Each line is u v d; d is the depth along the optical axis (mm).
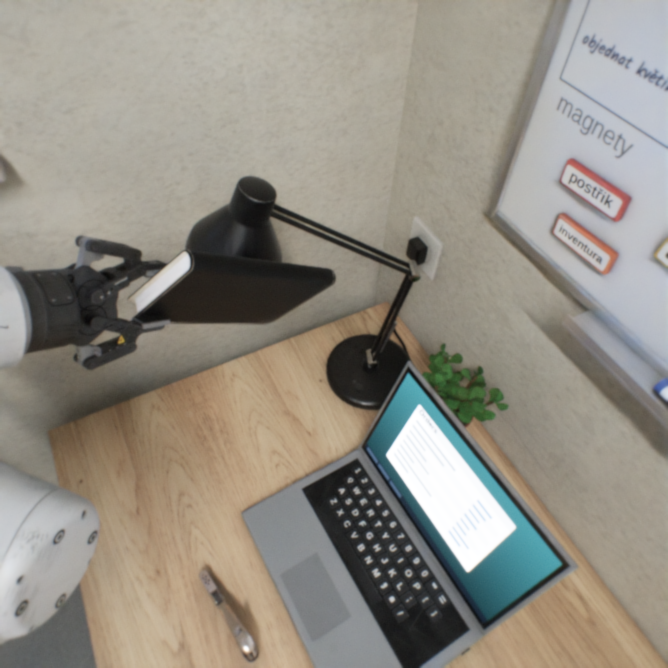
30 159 650
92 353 557
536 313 747
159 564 808
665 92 476
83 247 515
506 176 681
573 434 768
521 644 761
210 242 694
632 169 529
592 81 535
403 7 739
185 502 868
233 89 707
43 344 483
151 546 824
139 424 952
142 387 1057
